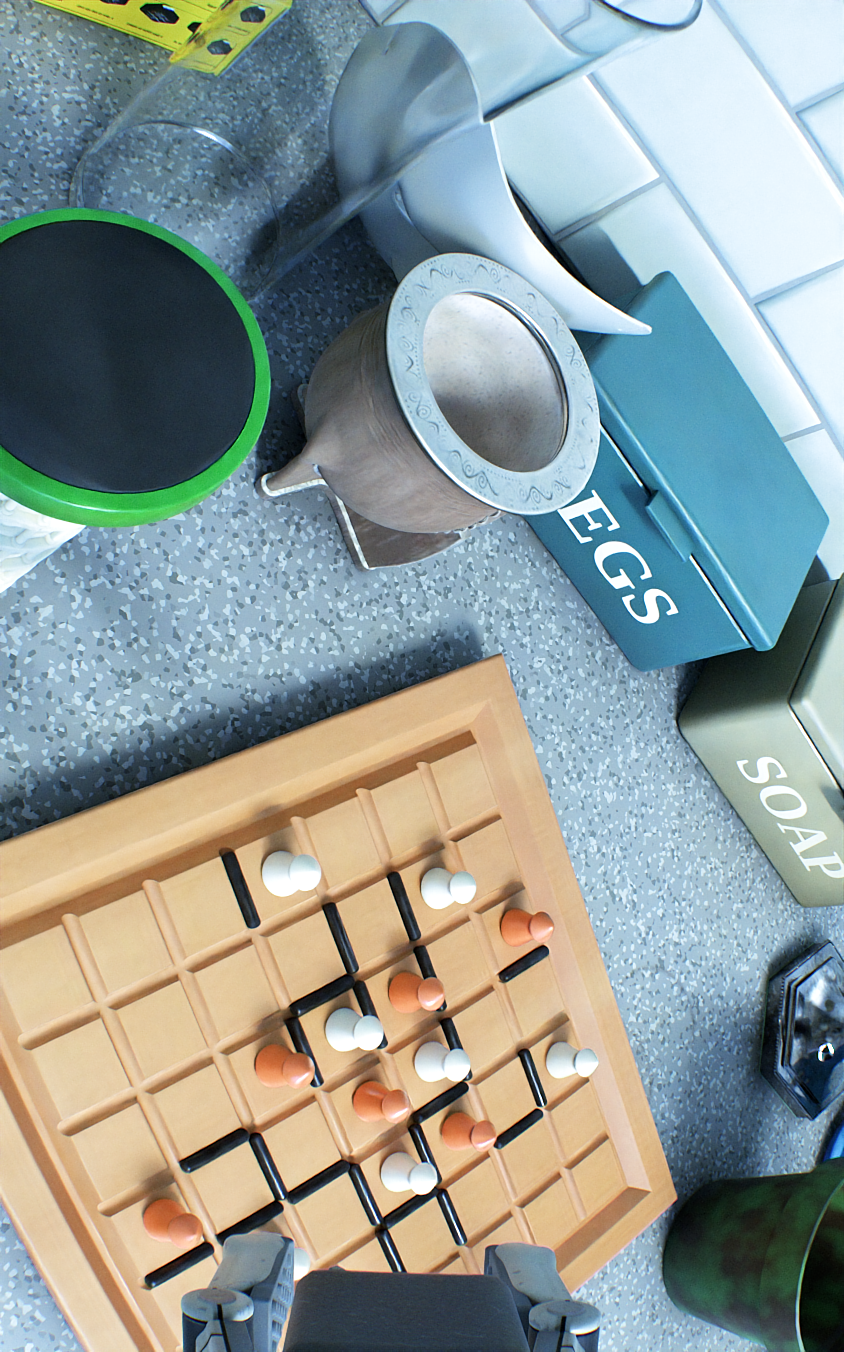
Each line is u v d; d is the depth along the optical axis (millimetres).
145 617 377
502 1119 414
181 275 244
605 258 546
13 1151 292
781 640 542
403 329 340
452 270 359
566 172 521
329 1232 355
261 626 407
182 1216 306
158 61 418
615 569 497
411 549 418
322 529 433
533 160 525
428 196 386
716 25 427
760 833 571
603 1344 449
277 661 409
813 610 544
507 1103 417
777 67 427
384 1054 388
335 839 390
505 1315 95
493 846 436
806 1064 554
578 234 544
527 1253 190
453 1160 395
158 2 391
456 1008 413
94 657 362
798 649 526
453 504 366
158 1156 322
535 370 396
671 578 484
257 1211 340
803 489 523
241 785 369
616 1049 460
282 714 407
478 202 368
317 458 370
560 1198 425
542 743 489
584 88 482
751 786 549
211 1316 153
